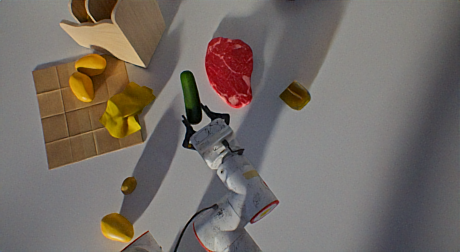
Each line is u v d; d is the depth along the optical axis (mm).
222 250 590
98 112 961
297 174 908
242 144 933
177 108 964
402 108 953
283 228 872
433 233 867
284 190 898
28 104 974
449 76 974
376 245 860
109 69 996
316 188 898
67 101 971
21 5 1056
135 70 998
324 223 874
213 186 903
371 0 1044
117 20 736
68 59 1010
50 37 1030
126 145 934
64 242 875
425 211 880
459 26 1012
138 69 999
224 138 606
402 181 900
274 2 1051
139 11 824
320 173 908
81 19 866
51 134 946
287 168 913
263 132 941
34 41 1026
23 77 996
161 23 987
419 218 876
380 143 927
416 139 929
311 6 1044
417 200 887
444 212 880
